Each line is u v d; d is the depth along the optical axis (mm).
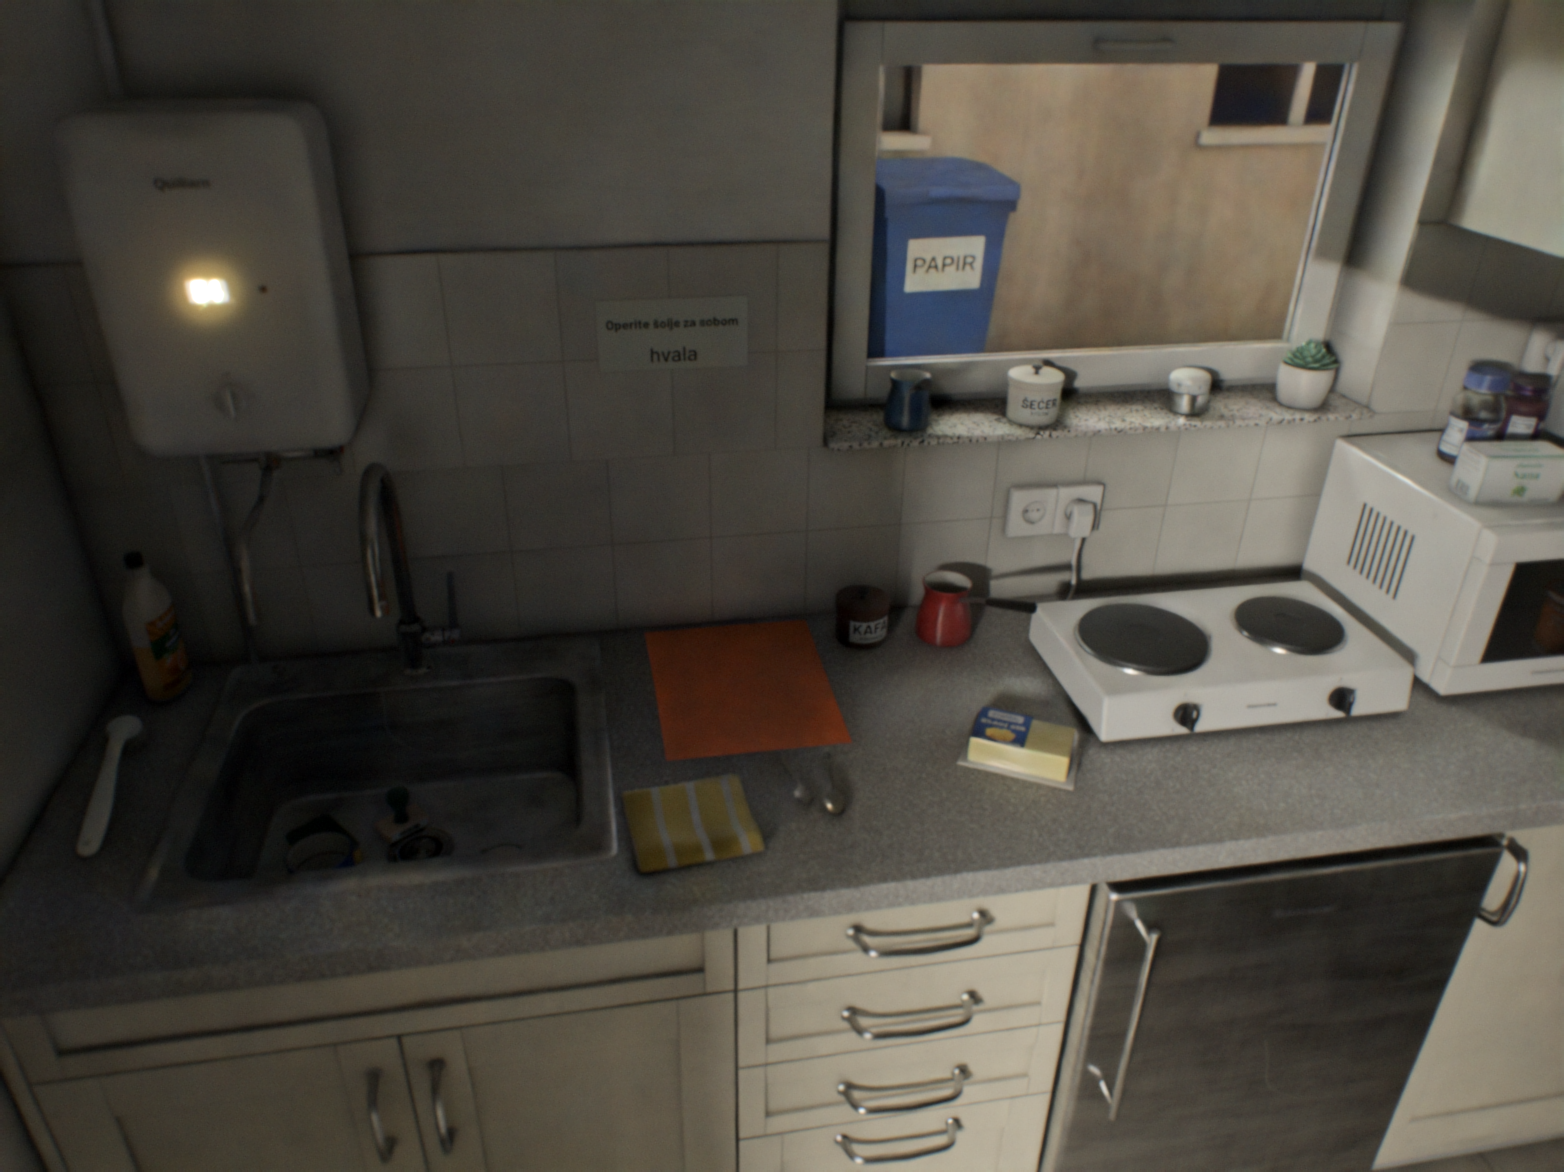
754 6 1411
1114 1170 1659
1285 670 1567
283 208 1255
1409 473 1682
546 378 1582
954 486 1776
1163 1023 1515
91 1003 1185
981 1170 1683
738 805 1410
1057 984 1501
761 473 1708
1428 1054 1728
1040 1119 1635
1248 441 1831
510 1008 1349
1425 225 1704
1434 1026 1696
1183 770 1492
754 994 1410
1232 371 1883
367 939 1223
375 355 1526
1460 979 1651
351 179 1425
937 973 1450
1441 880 1474
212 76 1346
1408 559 1669
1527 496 1580
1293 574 1974
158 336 1295
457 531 1667
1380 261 1785
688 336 1588
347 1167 1442
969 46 1570
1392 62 1716
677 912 1268
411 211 1454
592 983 1361
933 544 1820
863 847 1357
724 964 1376
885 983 1442
